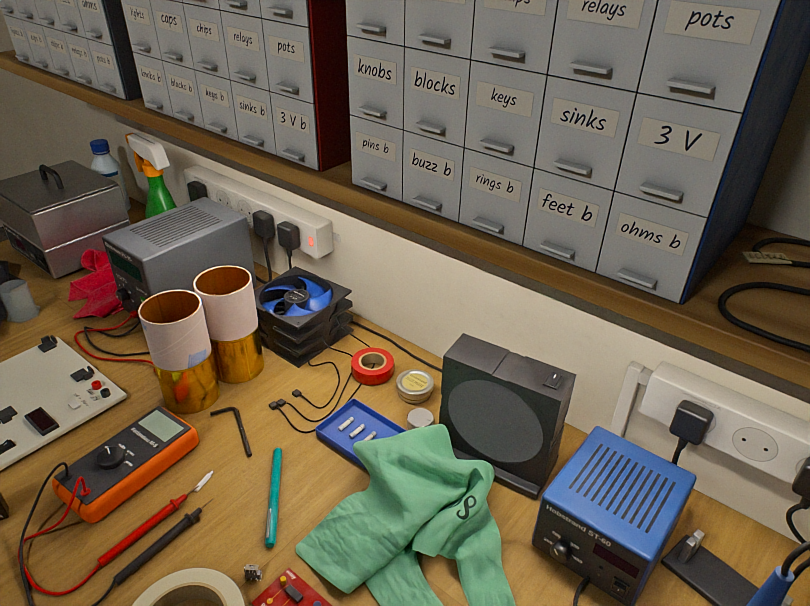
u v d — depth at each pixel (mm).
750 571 645
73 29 846
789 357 405
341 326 922
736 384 642
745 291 468
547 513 620
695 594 623
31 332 966
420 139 536
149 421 765
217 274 849
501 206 512
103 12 777
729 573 634
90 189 1084
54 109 1439
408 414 805
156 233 938
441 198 551
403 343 954
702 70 371
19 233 1101
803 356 404
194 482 731
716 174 393
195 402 815
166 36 712
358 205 613
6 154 1797
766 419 609
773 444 605
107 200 1102
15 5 927
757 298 460
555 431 668
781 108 464
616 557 582
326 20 575
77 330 971
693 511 706
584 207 463
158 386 867
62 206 1044
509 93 461
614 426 755
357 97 562
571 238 483
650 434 742
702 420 622
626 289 468
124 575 624
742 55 355
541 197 483
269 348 937
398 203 587
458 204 541
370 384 871
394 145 559
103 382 855
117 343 946
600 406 773
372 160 586
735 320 429
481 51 461
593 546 597
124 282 953
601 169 441
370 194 603
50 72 959
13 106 1595
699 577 630
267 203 998
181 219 978
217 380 845
